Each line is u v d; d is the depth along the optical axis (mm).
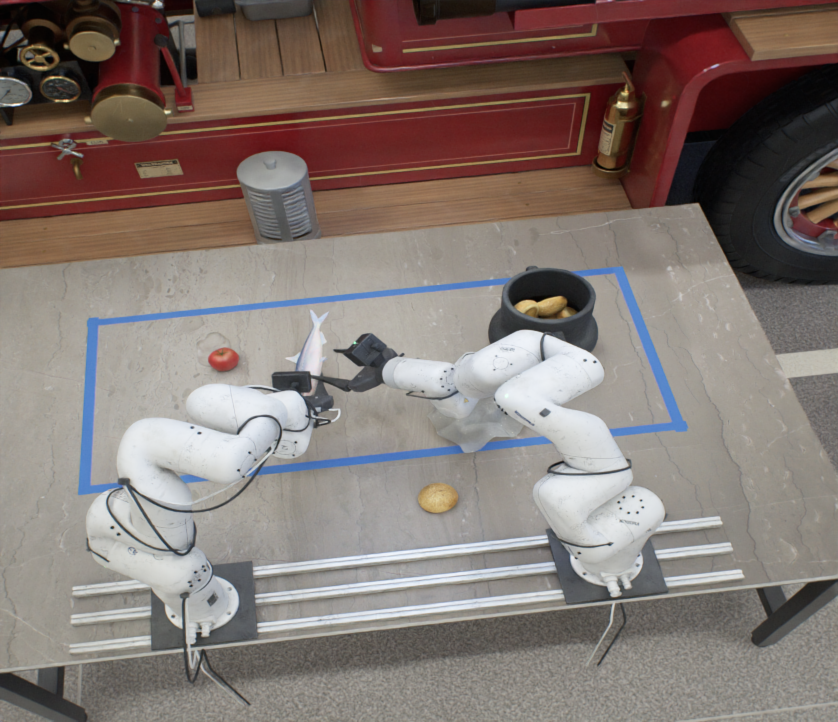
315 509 1969
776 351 3049
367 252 2408
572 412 1505
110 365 2211
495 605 1813
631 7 2132
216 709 2411
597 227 2440
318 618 1806
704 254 2373
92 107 2349
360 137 2670
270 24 2757
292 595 1839
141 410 2132
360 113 2588
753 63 2191
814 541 1896
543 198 2803
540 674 2443
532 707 2393
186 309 2309
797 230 2982
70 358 2227
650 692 2408
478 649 2486
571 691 2414
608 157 2658
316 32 2727
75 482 2023
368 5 2291
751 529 1915
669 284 2316
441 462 2029
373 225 2754
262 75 2611
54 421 2120
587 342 2097
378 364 1906
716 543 1899
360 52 2483
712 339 2210
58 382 2185
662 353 2190
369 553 1906
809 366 3010
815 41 2161
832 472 1989
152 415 2123
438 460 2032
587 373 1541
